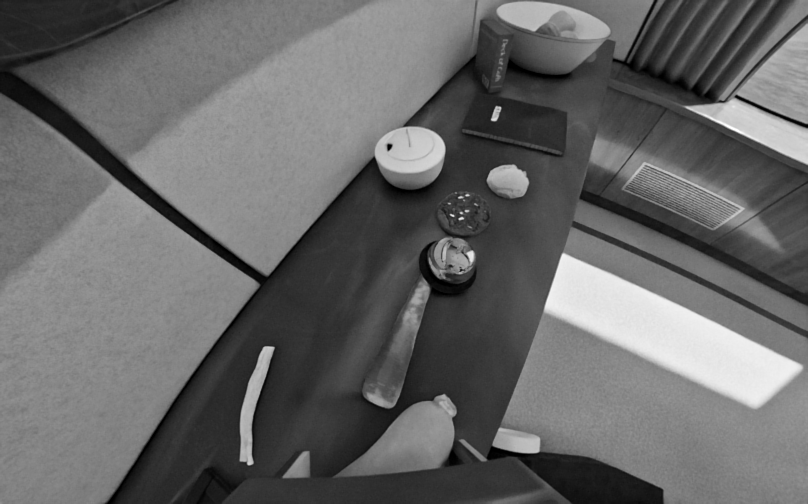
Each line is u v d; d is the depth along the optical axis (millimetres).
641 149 1065
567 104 565
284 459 263
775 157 749
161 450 258
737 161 857
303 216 378
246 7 182
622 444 907
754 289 1181
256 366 301
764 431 854
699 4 652
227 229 273
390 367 274
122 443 221
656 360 1053
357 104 372
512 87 600
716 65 768
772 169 790
